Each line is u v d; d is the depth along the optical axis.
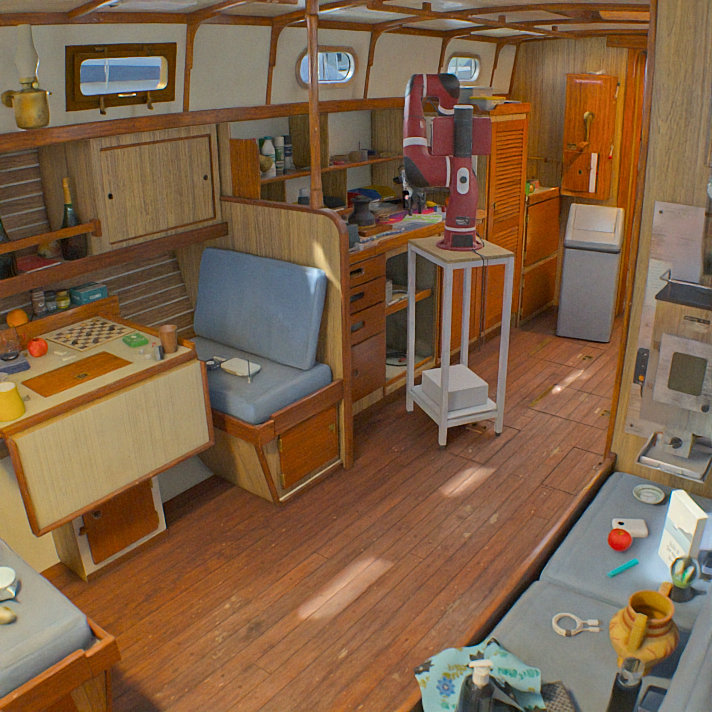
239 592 2.286
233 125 3.306
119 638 2.058
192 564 2.417
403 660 2.005
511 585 1.659
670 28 1.720
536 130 4.760
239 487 2.891
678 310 1.747
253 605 2.228
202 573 2.373
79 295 2.753
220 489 2.875
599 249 4.171
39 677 1.381
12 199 2.637
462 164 2.900
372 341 3.244
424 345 3.835
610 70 4.308
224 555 2.470
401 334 3.910
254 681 1.922
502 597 1.620
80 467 2.052
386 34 3.467
